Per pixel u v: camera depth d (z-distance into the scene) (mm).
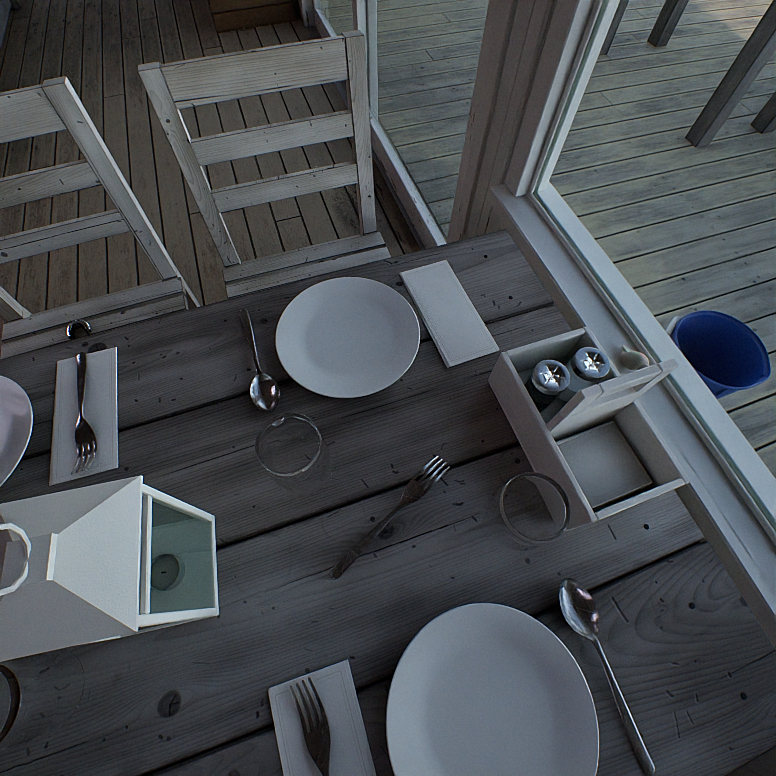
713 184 1962
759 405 1416
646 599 459
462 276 669
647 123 2167
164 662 426
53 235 869
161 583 444
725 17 2792
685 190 1929
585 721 395
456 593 461
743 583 638
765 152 2080
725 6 2877
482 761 387
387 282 661
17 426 527
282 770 387
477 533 491
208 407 559
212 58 722
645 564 478
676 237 1781
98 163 794
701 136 2032
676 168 1998
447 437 545
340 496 508
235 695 415
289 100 2202
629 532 494
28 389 566
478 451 537
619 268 1691
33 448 527
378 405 564
